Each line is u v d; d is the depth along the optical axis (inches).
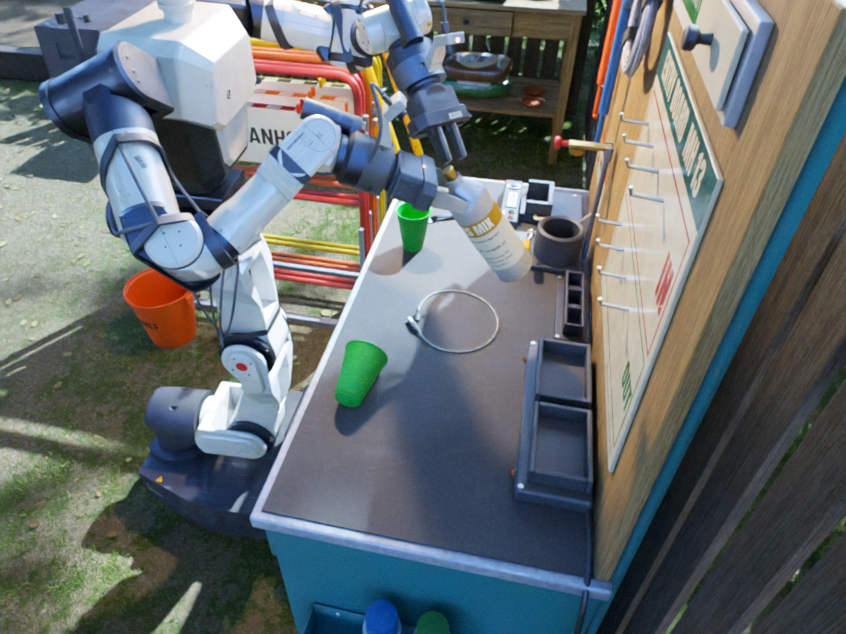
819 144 17.51
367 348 43.89
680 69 30.44
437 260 57.00
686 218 25.38
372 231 92.78
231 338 58.01
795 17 17.78
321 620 45.84
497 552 35.53
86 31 39.70
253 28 49.56
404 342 48.68
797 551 25.07
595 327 47.70
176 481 69.95
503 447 41.12
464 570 35.67
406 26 39.64
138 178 34.45
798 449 26.03
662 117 32.99
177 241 33.41
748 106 20.62
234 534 70.47
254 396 62.87
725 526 32.71
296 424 42.57
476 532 36.46
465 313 51.39
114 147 33.91
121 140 33.93
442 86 41.61
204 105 41.27
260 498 38.19
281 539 39.32
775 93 18.45
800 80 16.82
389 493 38.40
